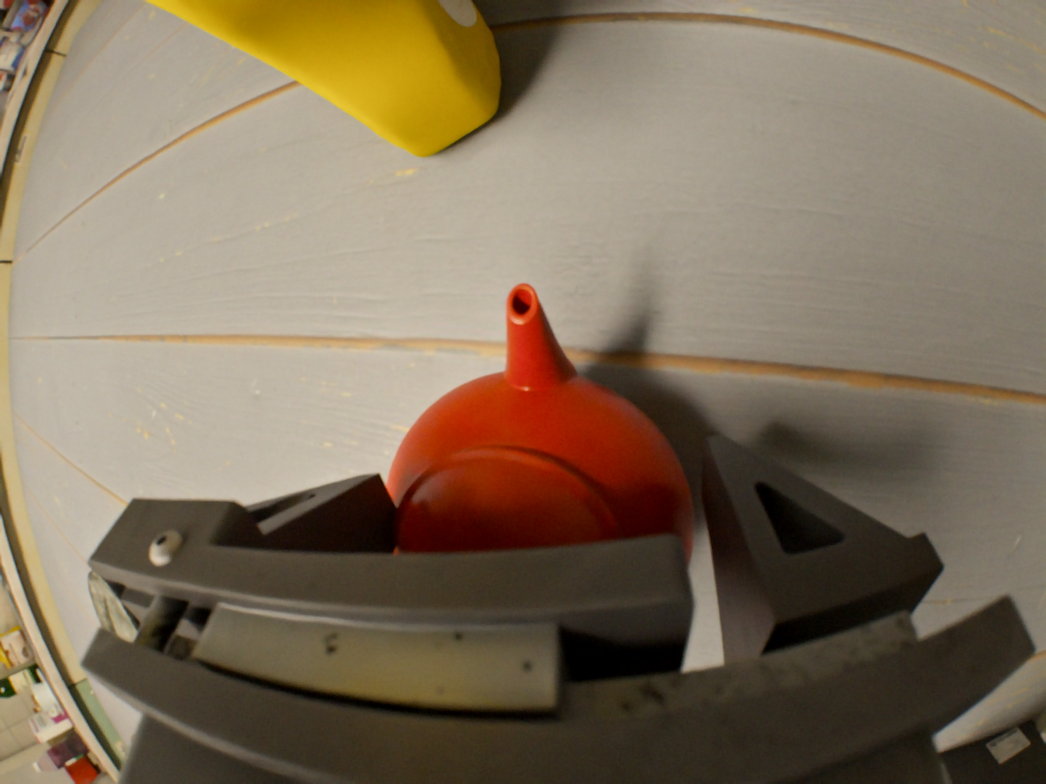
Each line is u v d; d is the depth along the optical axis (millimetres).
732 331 128
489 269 147
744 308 126
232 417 191
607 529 87
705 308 130
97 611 289
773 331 124
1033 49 62
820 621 52
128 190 217
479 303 150
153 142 206
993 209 93
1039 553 92
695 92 122
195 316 194
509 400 102
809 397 123
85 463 271
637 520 92
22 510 483
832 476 122
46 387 304
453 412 105
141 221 211
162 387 210
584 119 133
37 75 332
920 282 107
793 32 108
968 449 105
